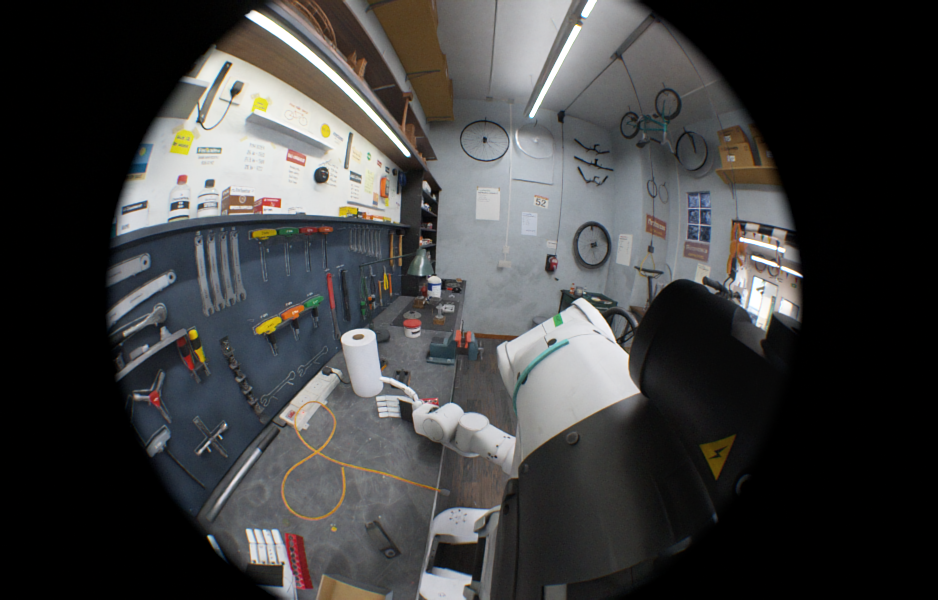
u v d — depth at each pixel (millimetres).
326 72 242
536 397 104
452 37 744
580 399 76
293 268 558
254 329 393
